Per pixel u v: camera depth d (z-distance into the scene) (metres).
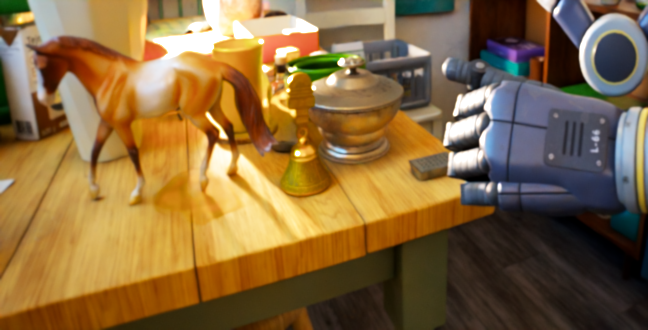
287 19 1.189
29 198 0.451
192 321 0.441
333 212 0.455
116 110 0.424
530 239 1.774
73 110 0.510
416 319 0.552
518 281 1.552
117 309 0.345
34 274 0.347
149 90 0.434
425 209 0.472
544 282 1.543
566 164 0.300
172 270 0.363
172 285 0.363
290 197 0.479
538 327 1.356
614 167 0.291
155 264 0.369
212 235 0.411
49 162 0.528
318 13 1.799
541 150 0.307
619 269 1.591
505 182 0.314
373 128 0.543
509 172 0.311
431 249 0.542
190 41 1.038
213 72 0.464
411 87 1.617
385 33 1.942
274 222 0.436
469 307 1.441
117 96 0.424
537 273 1.588
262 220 0.438
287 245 0.407
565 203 0.302
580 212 0.305
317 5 1.881
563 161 0.301
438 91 2.234
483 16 2.219
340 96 0.534
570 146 0.302
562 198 0.302
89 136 0.520
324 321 1.375
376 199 0.479
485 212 0.512
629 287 1.502
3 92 0.623
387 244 0.458
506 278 1.567
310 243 0.417
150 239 0.400
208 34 1.110
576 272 1.586
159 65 0.445
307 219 0.442
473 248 1.726
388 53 1.846
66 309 0.327
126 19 0.514
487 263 1.644
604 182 0.292
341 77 0.557
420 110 1.628
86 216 0.427
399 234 0.462
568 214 0.307
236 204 0.462
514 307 1.437
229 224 0.429
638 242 1.432
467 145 0.353
